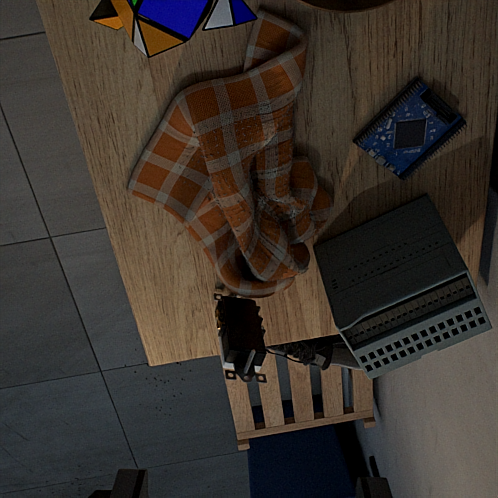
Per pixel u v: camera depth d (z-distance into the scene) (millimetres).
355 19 515
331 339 1231
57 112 1409
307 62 531
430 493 1149
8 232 1573
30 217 1555
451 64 547
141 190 578
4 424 1972
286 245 584
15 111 1397
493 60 549
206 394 1995
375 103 560
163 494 2275
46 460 2094
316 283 673
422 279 558
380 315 570
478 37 535
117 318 1775
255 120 523
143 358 1875
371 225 625
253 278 618
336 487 1808
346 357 1290
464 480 930
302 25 513
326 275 610
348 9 485
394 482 1480
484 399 790
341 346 1305
